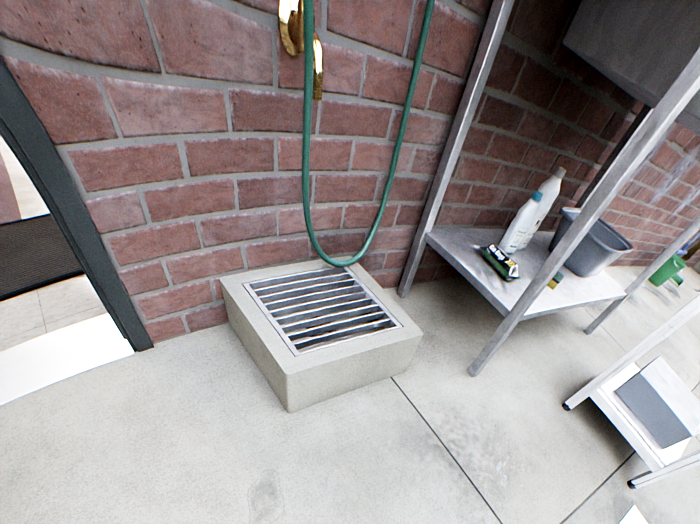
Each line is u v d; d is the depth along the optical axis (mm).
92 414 661
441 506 775
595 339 1308
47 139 325
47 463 601
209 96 379
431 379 931
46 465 599
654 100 490
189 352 777
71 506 584
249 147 481
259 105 422
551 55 536
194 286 689
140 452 656
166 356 757
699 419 828
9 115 298
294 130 487
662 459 853
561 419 1013
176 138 411
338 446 770
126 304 620
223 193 537
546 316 1263
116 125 356
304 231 711
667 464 849
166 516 622
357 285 798
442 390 924
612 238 976
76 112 325
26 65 286
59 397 656
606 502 924
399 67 450
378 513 730
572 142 774
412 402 878
